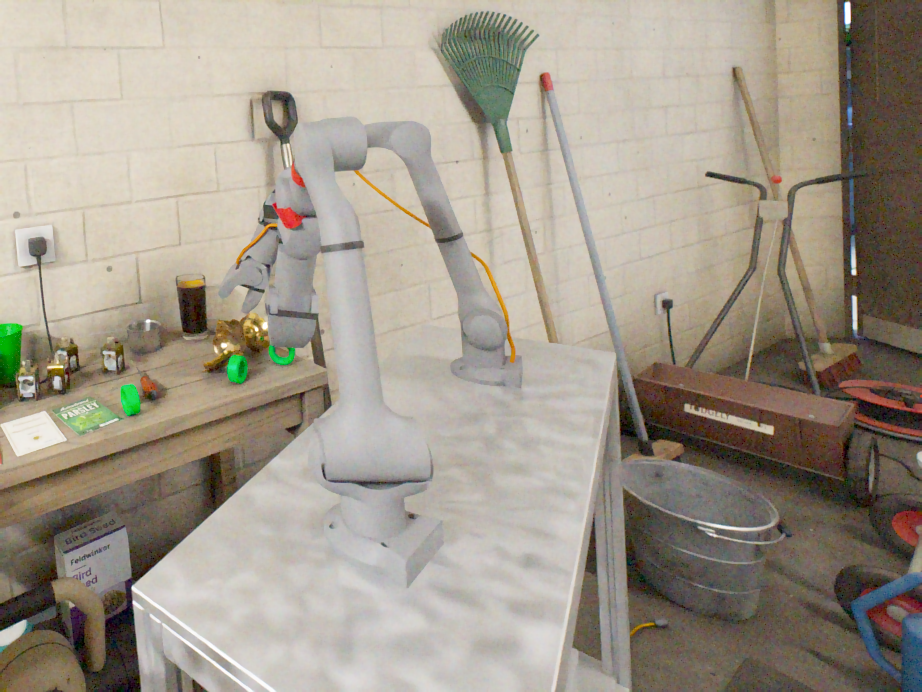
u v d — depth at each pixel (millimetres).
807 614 1265
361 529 570
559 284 1963
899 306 2485
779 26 2651
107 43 1249
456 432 785
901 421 1880
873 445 1599
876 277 2566
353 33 1552
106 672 951
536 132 1899
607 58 2071
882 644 1182
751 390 1837
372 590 525
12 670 885
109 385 1020
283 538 605
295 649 471
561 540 567
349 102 1549
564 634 465
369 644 470
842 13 2598
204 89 1355
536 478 669
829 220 2664
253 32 1413
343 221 610
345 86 1542
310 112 1492
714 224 2425
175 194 1325
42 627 1164
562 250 1968
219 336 1102
